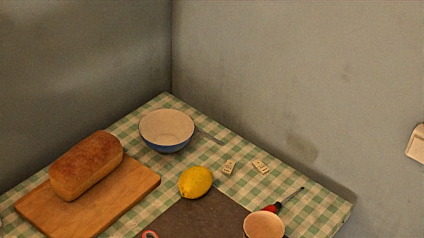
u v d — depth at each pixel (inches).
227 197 54.80
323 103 54.00
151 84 65.61
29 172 56.28
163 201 54.01
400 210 54.09
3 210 52.06
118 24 56.32
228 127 65.63
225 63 60.56
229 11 56.38
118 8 55.24
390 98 48.59
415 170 50.56
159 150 56.77
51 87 53.13
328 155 56.95
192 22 60.89
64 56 52.56
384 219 56.09
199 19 59.91
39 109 53.25
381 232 57.26
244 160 58.86
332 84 52.12
